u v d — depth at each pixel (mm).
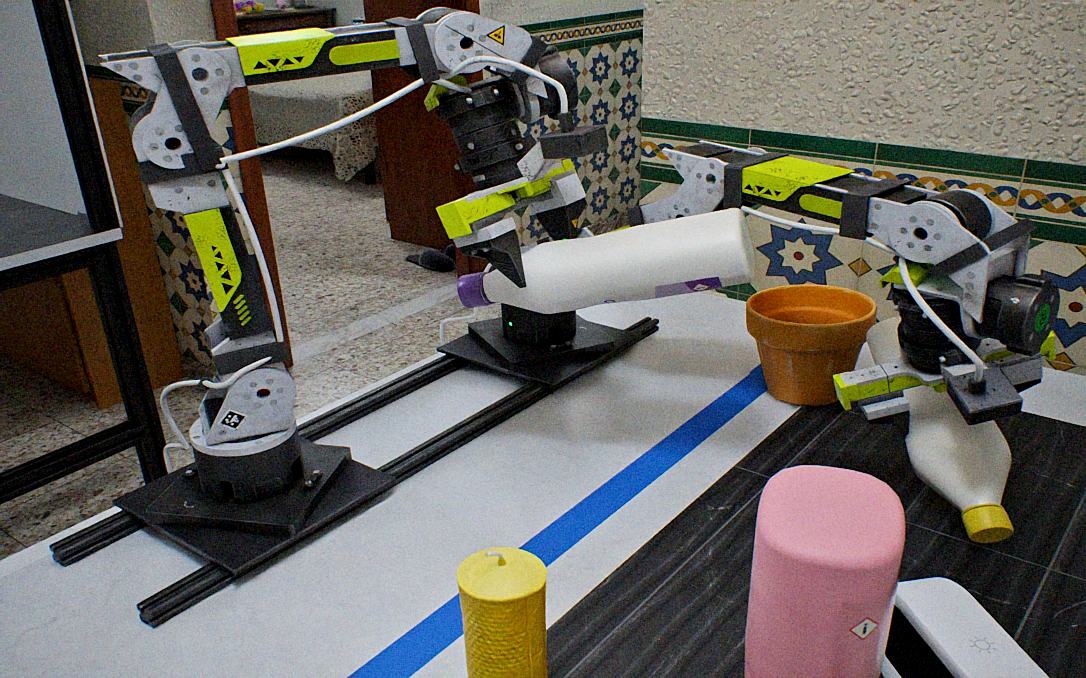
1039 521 883
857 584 440
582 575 827
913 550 846
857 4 1341
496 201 830
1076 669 709
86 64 2454
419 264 3633
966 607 651
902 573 817
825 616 451
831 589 443
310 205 4480
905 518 892
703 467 988
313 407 2570
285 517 853
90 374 2528
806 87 1432
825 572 440
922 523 884
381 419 1099
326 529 898
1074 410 1086
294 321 3143
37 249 1786
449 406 1126
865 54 1361
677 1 1505
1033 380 851
